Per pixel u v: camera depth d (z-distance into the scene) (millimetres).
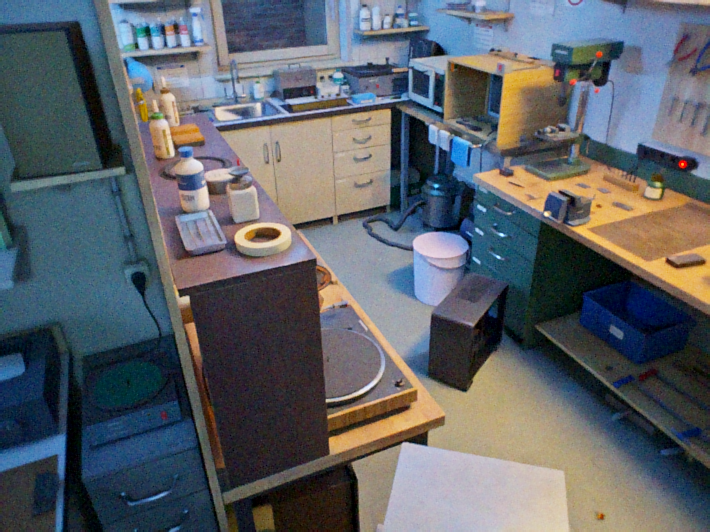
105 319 1688
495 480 874
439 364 2620
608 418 2438
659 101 2561
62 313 1627
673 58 2396
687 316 2527
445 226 4026
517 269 2720
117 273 1637
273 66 4178
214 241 1114
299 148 3832
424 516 823
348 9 4099
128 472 1356
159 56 3745
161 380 1476
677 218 2323
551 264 2637
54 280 1574
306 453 1288
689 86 2391
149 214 887
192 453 1408
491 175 2828
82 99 1196
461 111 3435
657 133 2582
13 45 1119
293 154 3834
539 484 866
